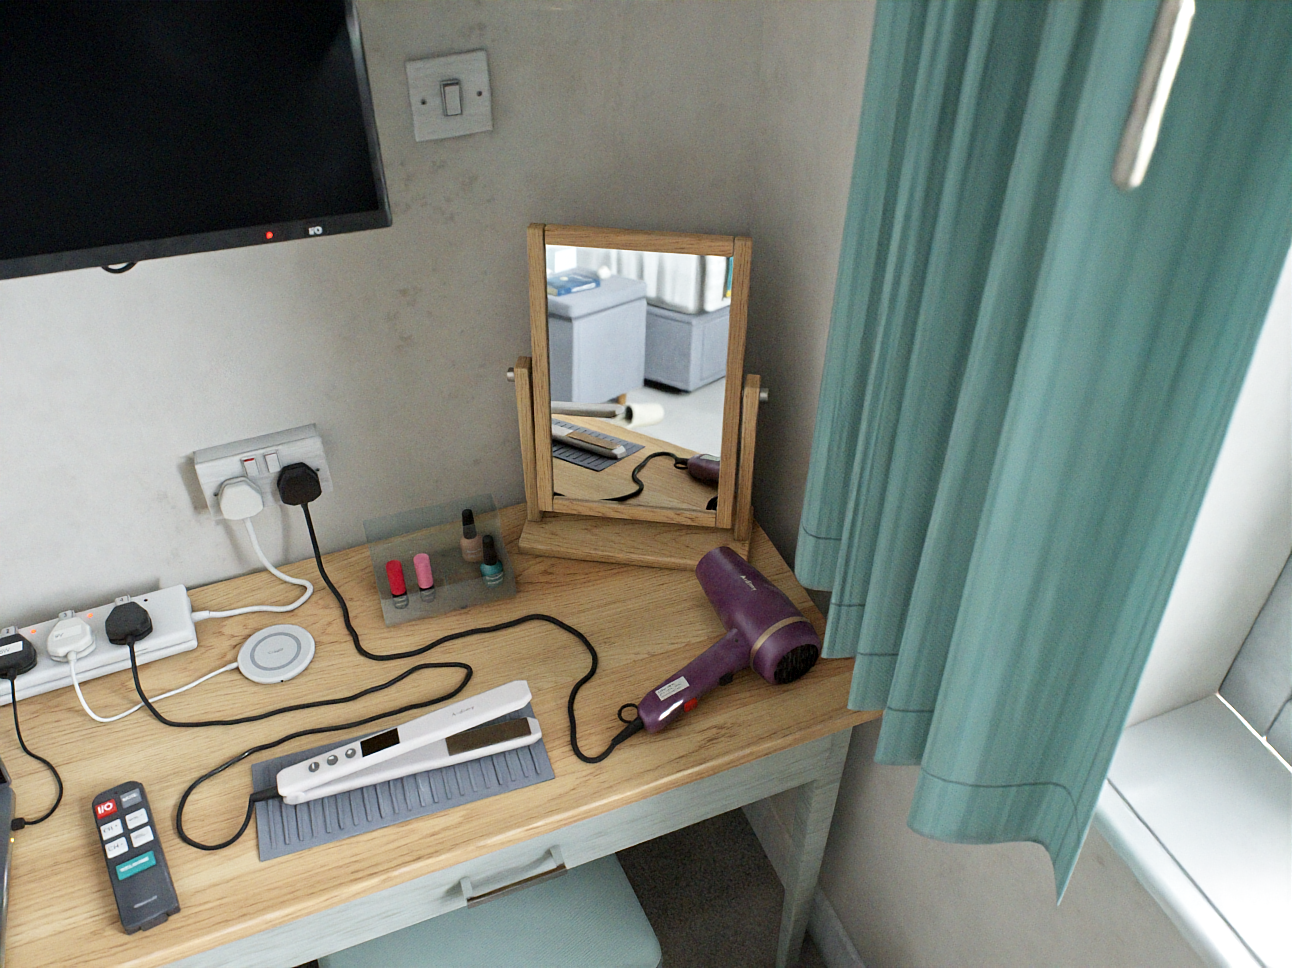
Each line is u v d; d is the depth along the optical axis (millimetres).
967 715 890
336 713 1260
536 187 1264
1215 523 860
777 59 1235
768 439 1525
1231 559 907
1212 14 557
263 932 1115
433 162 1200
